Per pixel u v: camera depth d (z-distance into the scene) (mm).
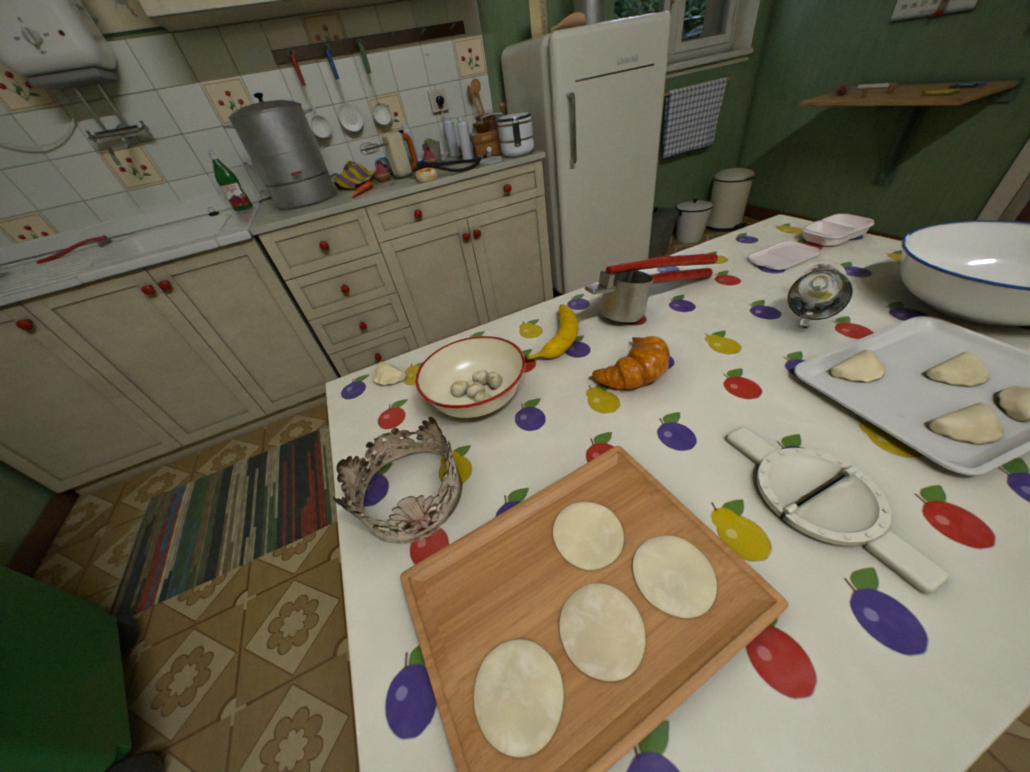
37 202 1446
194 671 1045
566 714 291
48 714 722
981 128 1727
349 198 1469
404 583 381
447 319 1878
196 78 1445
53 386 1348
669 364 594
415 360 711
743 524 388
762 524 385
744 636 307
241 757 889
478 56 1777
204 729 941
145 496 1584
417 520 411
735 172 2543
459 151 1835
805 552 359
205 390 1576
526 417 552
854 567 344
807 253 796
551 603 352
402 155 1570
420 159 1771
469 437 539
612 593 349
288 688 981
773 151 2554
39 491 1502
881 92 1804
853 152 2173
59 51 1161
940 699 272
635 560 368
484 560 393
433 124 1851
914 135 1927
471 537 408
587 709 292
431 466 508
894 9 1822
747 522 389
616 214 1920
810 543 365
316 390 1781
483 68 1811
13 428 1367
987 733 257
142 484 1642
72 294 1228
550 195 1831
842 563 348
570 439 508
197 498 1528
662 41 1550
